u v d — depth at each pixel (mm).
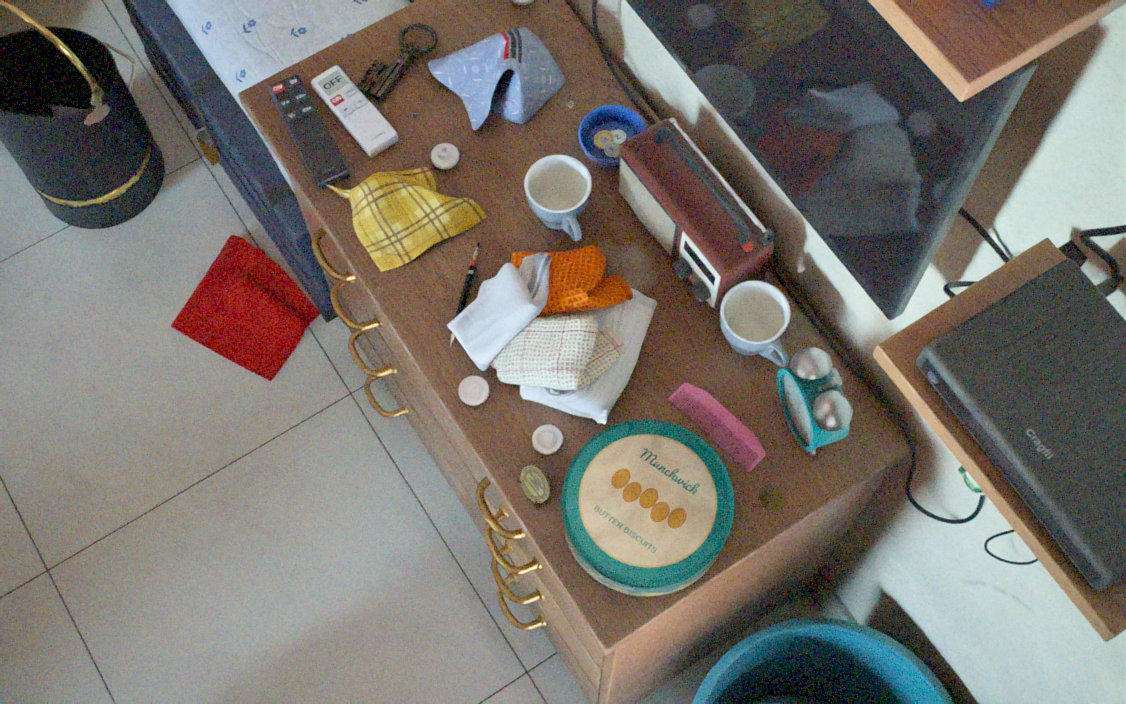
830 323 1689
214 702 2263
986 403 1030
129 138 2483
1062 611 1543
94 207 2551
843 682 2145
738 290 1614
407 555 2366
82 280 2580
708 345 1659
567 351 1576
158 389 2490
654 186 1625
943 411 1070
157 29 2404
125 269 2590
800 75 1250
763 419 1620
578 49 1836
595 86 1812
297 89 1786
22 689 2270
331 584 2345
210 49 2305
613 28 1806
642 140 1647
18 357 2514
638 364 1648
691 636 1913
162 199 2652
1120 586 1014
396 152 1768
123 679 2277
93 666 2286
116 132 2433
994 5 835
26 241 2613
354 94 1783
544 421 1618
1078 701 1632
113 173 2496
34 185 2528
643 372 1644
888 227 1255
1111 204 1084
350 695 2268
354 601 2333
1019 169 1169
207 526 2385
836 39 1161
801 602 2336
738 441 1606
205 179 2671
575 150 1771
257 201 2427
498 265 1702
